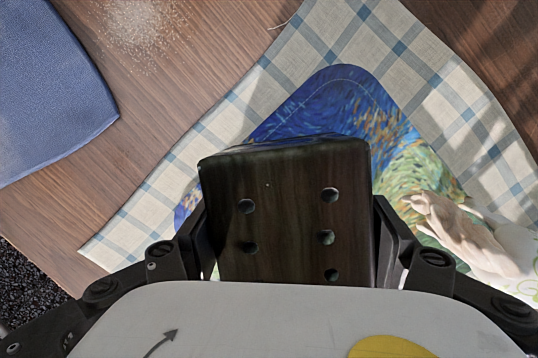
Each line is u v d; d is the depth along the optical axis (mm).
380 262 108
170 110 176
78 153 190
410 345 51
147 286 72
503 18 146
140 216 198
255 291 67
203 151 181
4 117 187
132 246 205
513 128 159
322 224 108
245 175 105
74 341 79
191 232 103
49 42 170
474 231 113
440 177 168
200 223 110
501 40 149
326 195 107
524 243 109
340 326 56
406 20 150
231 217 111
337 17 153
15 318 1242
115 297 85
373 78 157
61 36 168
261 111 170
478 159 166
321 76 159
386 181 172
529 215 171
